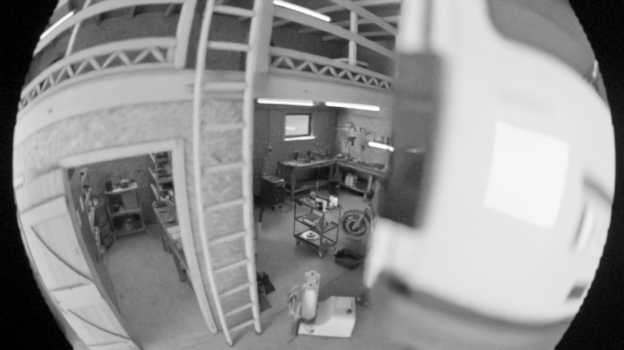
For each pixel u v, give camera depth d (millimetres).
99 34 2369
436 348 451
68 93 735
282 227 5002
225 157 2000
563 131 258
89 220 2160
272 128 6145
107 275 2120
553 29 549
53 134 732
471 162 471
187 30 1369
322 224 3870
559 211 274
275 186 5555
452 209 515
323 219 3847
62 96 683
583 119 175
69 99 760
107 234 3049
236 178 2118
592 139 140
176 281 2897
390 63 6200
